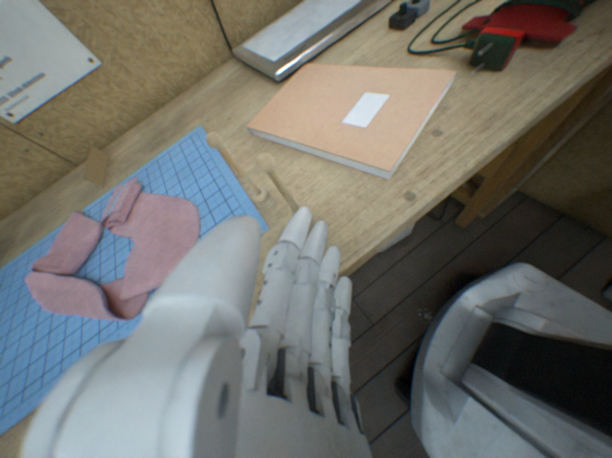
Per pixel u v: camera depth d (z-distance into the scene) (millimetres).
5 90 376
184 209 288
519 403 361
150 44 437
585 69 209
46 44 368
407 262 993
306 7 468
